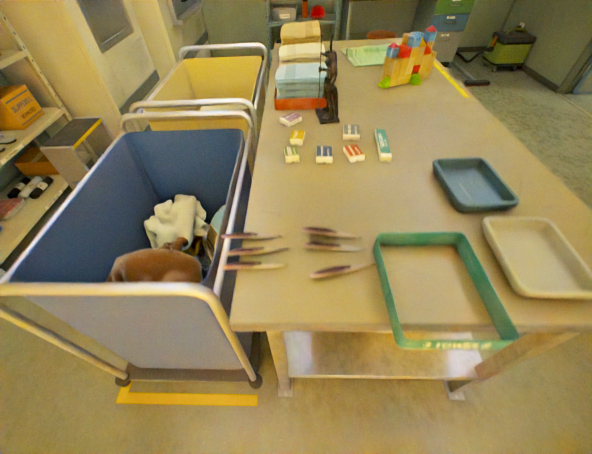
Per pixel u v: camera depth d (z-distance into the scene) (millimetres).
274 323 527
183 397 1194
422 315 522
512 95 2956
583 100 2813
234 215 779
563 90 2914
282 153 906
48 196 1968
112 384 1241
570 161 2162
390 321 515
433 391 1169
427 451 1040
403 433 1079
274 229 685
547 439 1048
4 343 1389
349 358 1037
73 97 2172
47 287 567
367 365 1018
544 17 3079
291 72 1068
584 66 2730
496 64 3284
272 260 622
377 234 659
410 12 3567
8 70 2033
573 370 1198
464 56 3799
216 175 1271
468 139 913
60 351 1350
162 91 1421
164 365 1093
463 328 519
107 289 560
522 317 511
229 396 1189
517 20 3455
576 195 1909
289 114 1047
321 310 538
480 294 541
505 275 571
